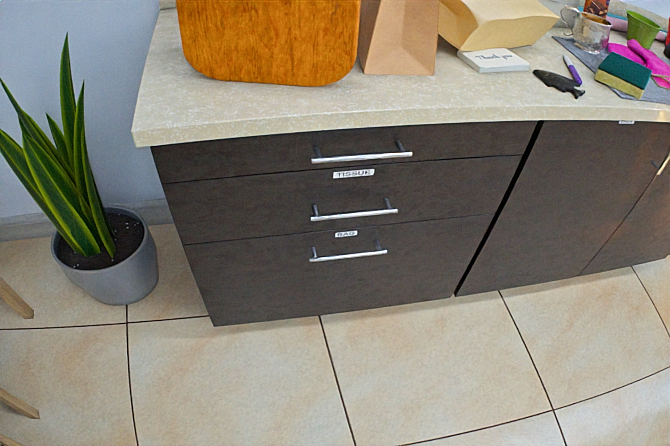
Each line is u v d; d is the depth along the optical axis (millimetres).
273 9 637
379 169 887
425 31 732
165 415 1202
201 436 1167
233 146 779
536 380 1316
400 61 783
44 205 1076
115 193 1533
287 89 749
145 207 1598
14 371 1232
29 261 1539
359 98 737
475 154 895
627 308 1497
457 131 836
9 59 1010
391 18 716
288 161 831
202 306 1463
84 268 1271
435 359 1367
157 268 1458
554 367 1345
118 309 1435
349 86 762
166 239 1641
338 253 1097
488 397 1280
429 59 774
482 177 956
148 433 1156
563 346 1397
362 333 1422
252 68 735
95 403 1202
